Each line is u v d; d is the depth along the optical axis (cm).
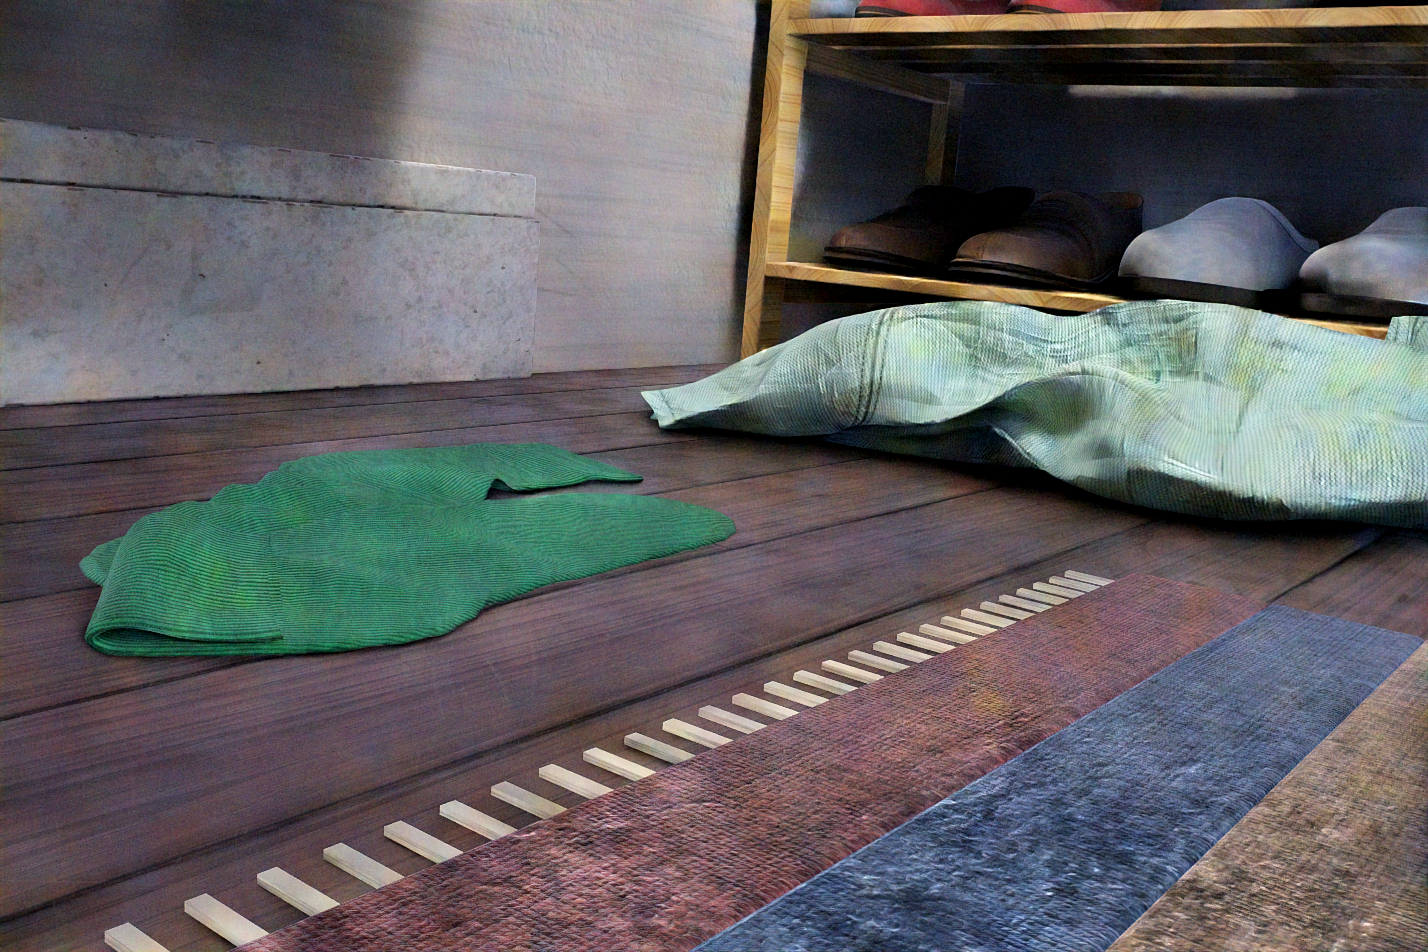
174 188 72.9
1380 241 89.7
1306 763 32.6
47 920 22.4
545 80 94.4
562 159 97.1
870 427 75.3
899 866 25.5
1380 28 82.3
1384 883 26.6
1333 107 114.7
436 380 89.1
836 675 38.1
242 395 77.7
